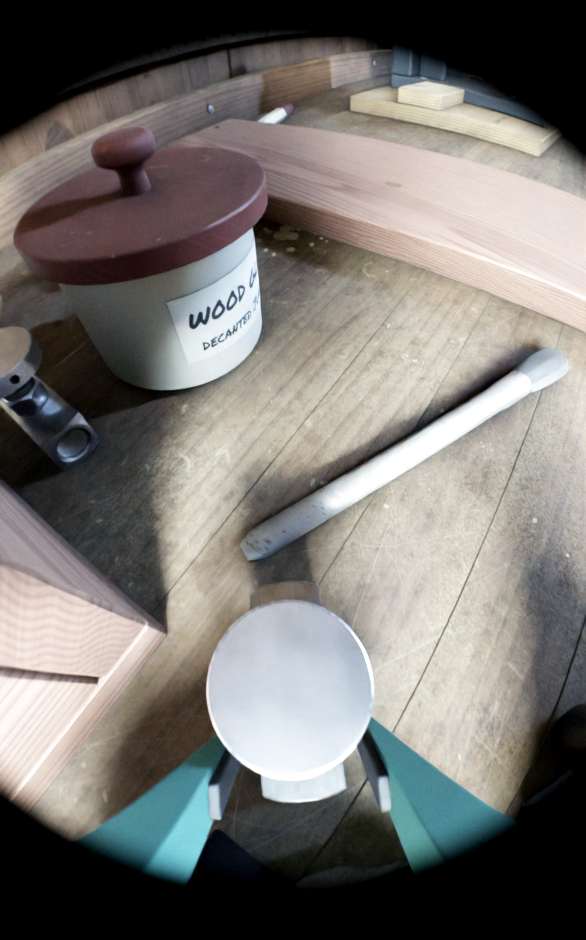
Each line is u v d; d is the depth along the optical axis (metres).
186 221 0.110
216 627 0.114
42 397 0.141
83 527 0.135
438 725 0.096
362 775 0.092
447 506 0.130
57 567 0.073
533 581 0.115
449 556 0.121
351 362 0.170
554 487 0.131
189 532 0.131
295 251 0.221
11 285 0.229
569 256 0.179
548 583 0.114
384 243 0.207
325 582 0.120
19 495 0.144
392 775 0.056
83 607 0.071
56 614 0.065
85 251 0.106
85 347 0.187
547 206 0.211
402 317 0.184
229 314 0.145
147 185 0.125
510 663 0.103
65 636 0.070
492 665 0.103
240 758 0.061
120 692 0.103
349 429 0.150
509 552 0.120
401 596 0.116
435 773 0.053
